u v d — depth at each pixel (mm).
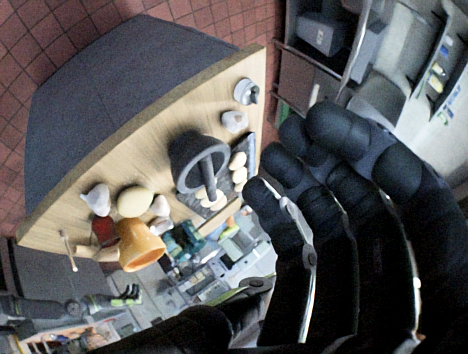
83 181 333
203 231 1120
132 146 362
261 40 1571
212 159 475
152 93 413
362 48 947
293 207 85
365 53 952
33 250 1272
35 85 724
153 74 450
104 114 420
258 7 1255
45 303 314
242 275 3449
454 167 765
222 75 380
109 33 735
